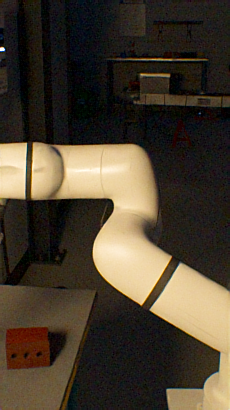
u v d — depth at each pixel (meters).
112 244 0.667
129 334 2.400
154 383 2.068
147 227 0.714
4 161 0.722
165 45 8.620
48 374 0.907
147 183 0.737
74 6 8.620
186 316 0.657
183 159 5.632
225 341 0.656
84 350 2.281
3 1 2.502
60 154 0.754
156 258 0.657
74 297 1.168
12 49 2.664
